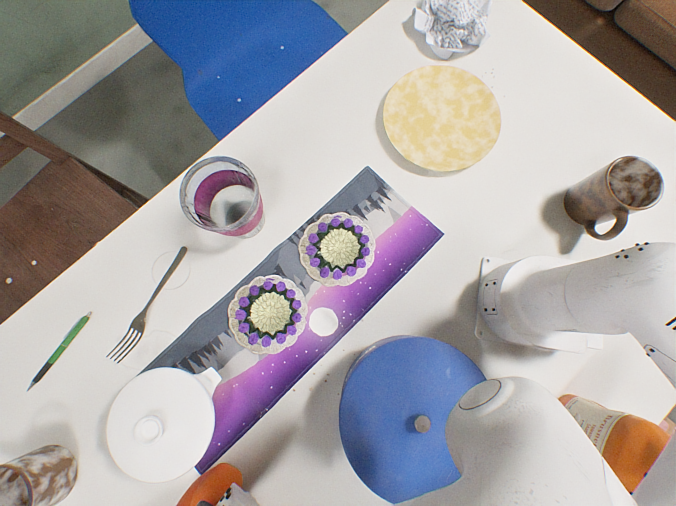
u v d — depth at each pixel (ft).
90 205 2.773
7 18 3.553
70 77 4.371
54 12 3.796
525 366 1.656
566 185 1.831
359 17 4.850
